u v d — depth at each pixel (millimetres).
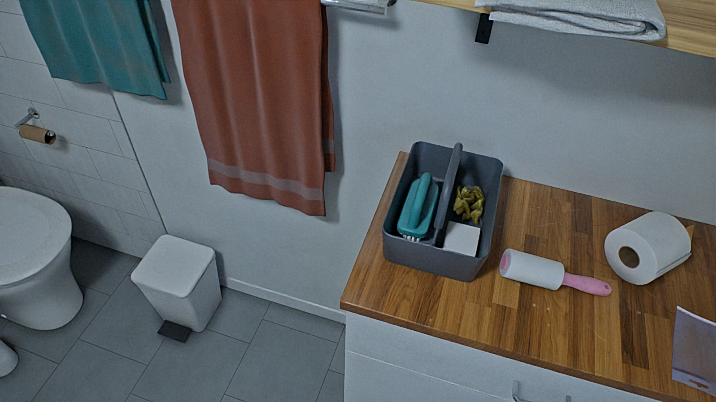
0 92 1463
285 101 1025
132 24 1001
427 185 921
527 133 987
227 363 1661
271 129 1081
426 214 929
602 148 955
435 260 845
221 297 1821
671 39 553
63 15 1040
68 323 1741
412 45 930
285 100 1023
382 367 994
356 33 949
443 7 859
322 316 1795
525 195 1034
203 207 1551
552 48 848
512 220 983
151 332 1731
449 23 876
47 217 1500
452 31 885
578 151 977
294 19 871
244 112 1079
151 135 1376
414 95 1009
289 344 1718
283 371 1648
